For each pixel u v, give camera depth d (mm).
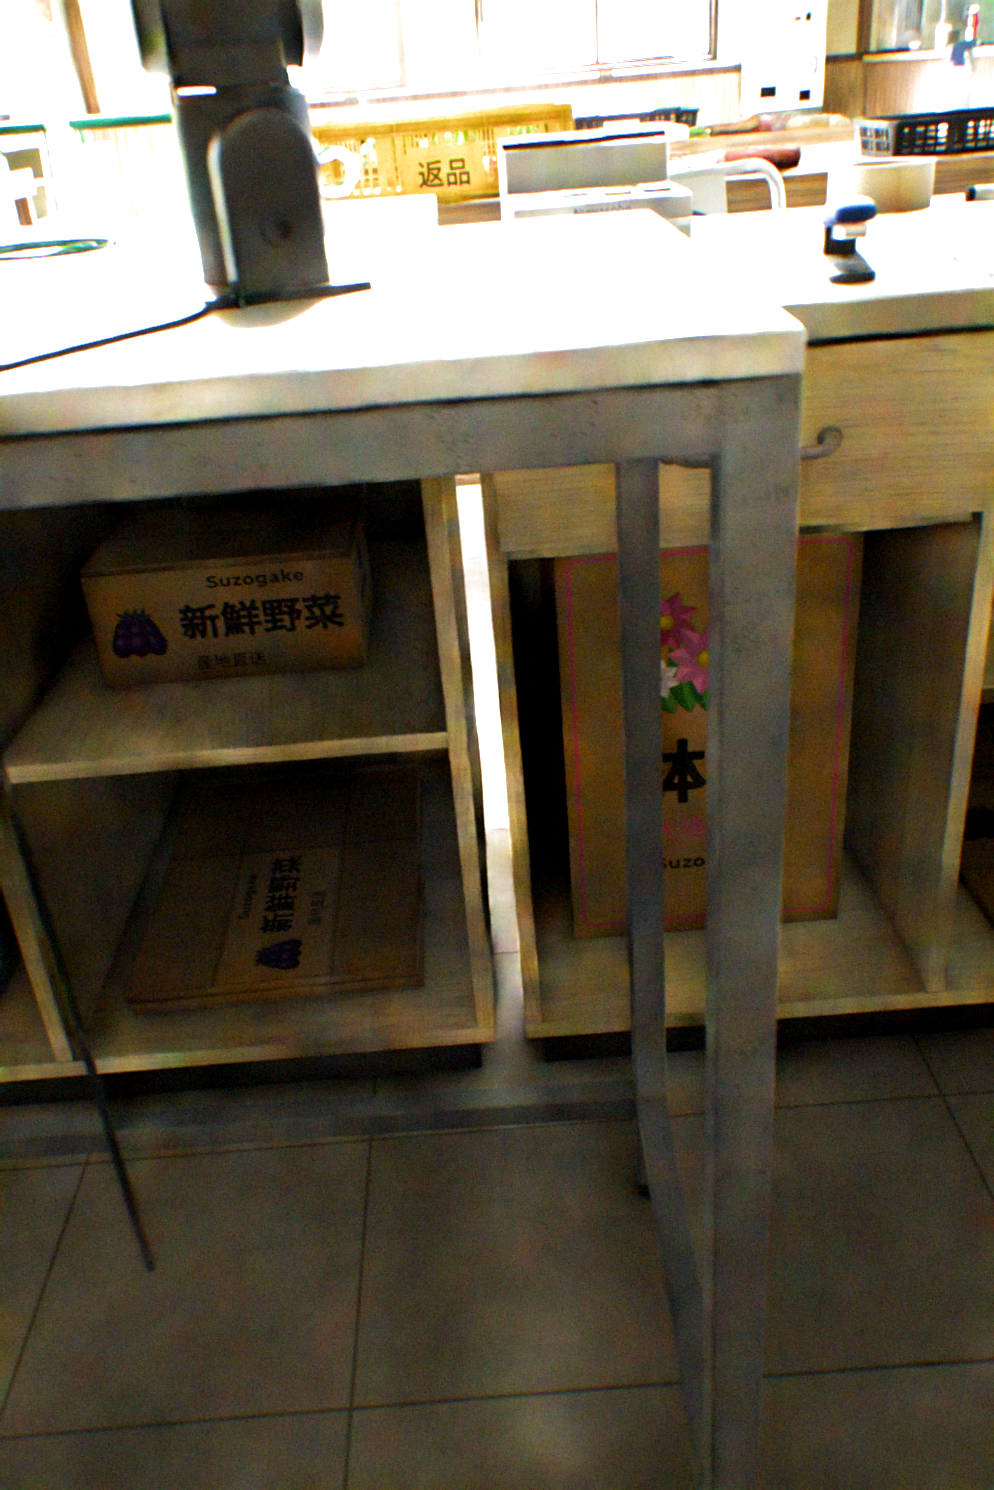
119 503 1631
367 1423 1033
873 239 1223
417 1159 1281
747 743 508
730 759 512
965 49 2937
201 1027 1337
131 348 495
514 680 1112
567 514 1023
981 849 1487
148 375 442
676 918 1412
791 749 1313
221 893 1512
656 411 446
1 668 1199
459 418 446
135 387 438
